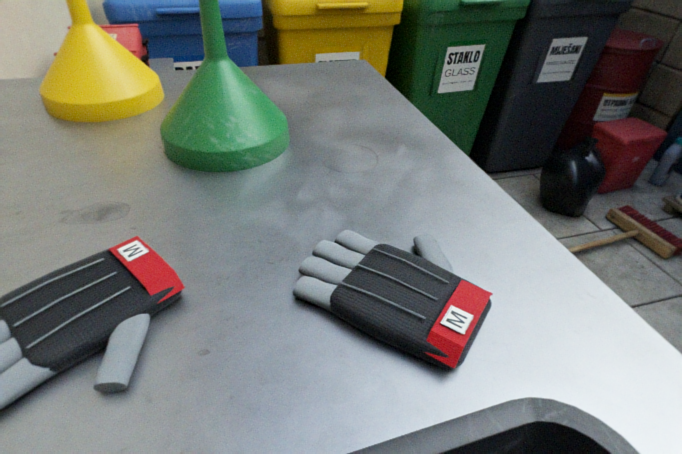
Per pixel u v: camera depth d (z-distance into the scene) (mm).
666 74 2355
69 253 389
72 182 477
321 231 424
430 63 1744
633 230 1899
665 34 2340
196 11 1353
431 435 199
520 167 2328
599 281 382
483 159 2290
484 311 329
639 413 287
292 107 657
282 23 1489
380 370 305
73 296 321
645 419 284
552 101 2080
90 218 429
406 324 313
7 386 274
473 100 1936
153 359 306
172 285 339
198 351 312
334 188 486
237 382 294
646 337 336
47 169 496
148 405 280
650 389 301
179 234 414
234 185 484
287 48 1565
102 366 286
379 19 1568
